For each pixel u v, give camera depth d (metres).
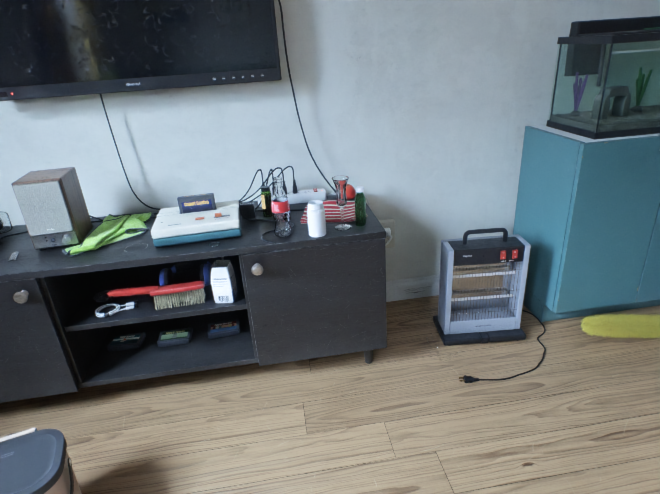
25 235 1.474
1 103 1.448
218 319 1.687
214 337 1.575
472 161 1.763
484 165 1.777
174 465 1.246
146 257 1.257
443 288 1.626
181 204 1.394
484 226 1.887
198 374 1.589
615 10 1.612
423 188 1.779
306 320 1.410
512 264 1.635
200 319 1.695
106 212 1.635
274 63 1.427
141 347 1.556
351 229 1.352
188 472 1.222
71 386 1.381
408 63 1.581
